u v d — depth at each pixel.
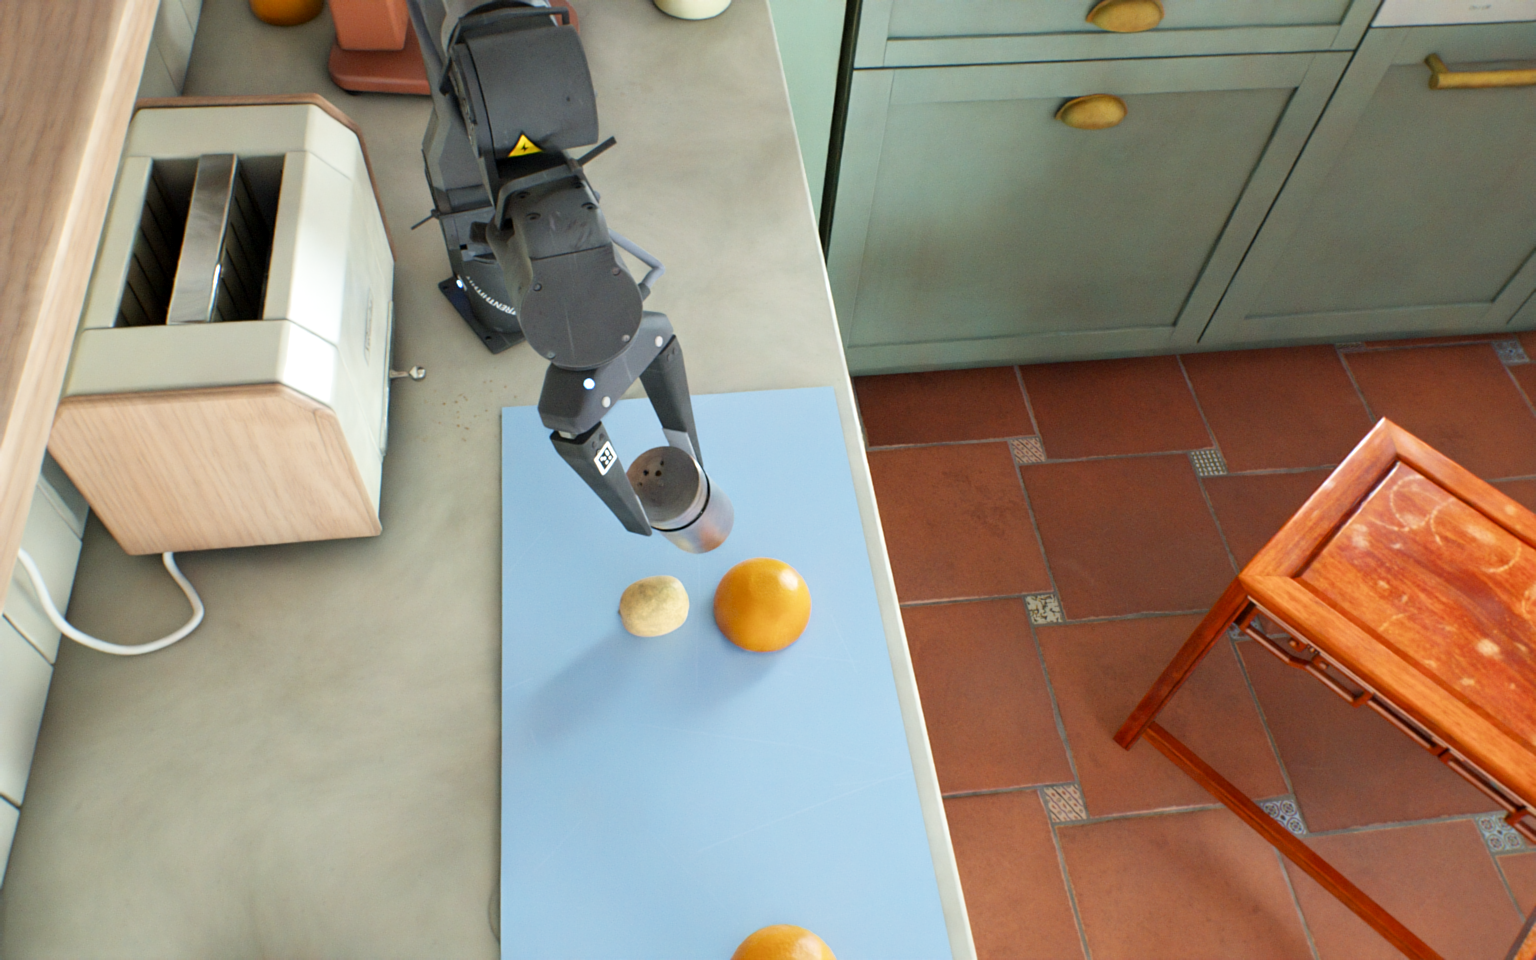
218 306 0.782
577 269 0.544
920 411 2.153
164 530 0.839
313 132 0.879
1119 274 1.970
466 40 0.551
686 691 0.839
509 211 0.572
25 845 0.756
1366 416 2.214
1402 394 2.251
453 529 0.906
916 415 2.147
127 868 0.751
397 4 1.169
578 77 0.549
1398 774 1.813
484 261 0.948
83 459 0.764
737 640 0.851
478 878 0.761
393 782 0.793
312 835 0.770
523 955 0.734
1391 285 2.094
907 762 0.820
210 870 0.754
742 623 0.843
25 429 0.396
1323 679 1.409
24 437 0.394
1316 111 1.726
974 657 1.875
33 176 0.449
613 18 1.280
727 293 1.065
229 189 0.837
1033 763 1.782
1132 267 1.960
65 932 0.728
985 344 2.059
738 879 0.768
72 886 0.743
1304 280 2.050
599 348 0.571
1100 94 1.641
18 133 0.462
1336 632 1.369
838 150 1.685
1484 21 1.633
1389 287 2.098
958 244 1.857
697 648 0.858
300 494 0.826
